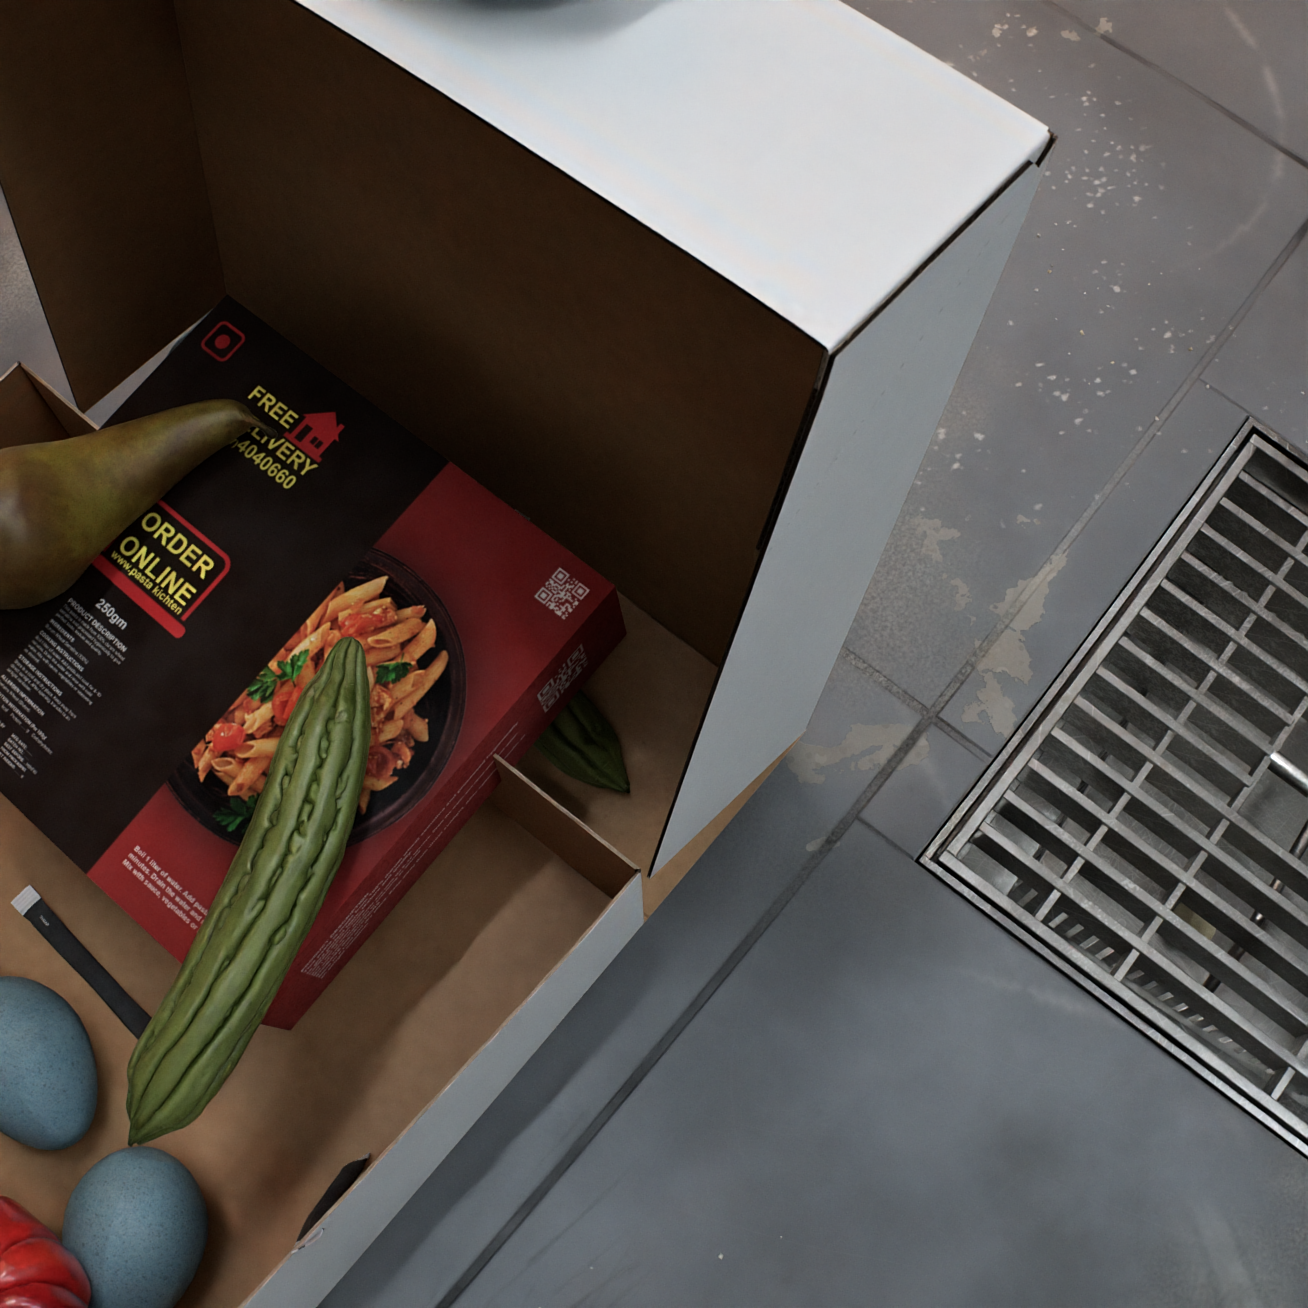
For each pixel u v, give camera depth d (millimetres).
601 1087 663
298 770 540
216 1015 522
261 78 604
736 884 696
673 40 378
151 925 564
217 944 528
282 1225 637
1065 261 817
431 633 594
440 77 363
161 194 678
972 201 364
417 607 597
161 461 591
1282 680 739
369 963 679
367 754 561
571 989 636
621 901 595
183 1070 518
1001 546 756
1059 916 807
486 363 650
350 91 570
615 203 350
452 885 692
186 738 585
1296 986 701
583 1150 653
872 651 736
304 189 645
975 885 697
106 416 776
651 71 372
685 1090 663
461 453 724
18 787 581
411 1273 633
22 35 549
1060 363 794
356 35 367
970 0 883
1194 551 780
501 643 592
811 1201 647
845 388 364
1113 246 821
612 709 708
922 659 735
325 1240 561
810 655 585
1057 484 769
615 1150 653
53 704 591
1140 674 749
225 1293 626
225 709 588
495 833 701
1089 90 860
